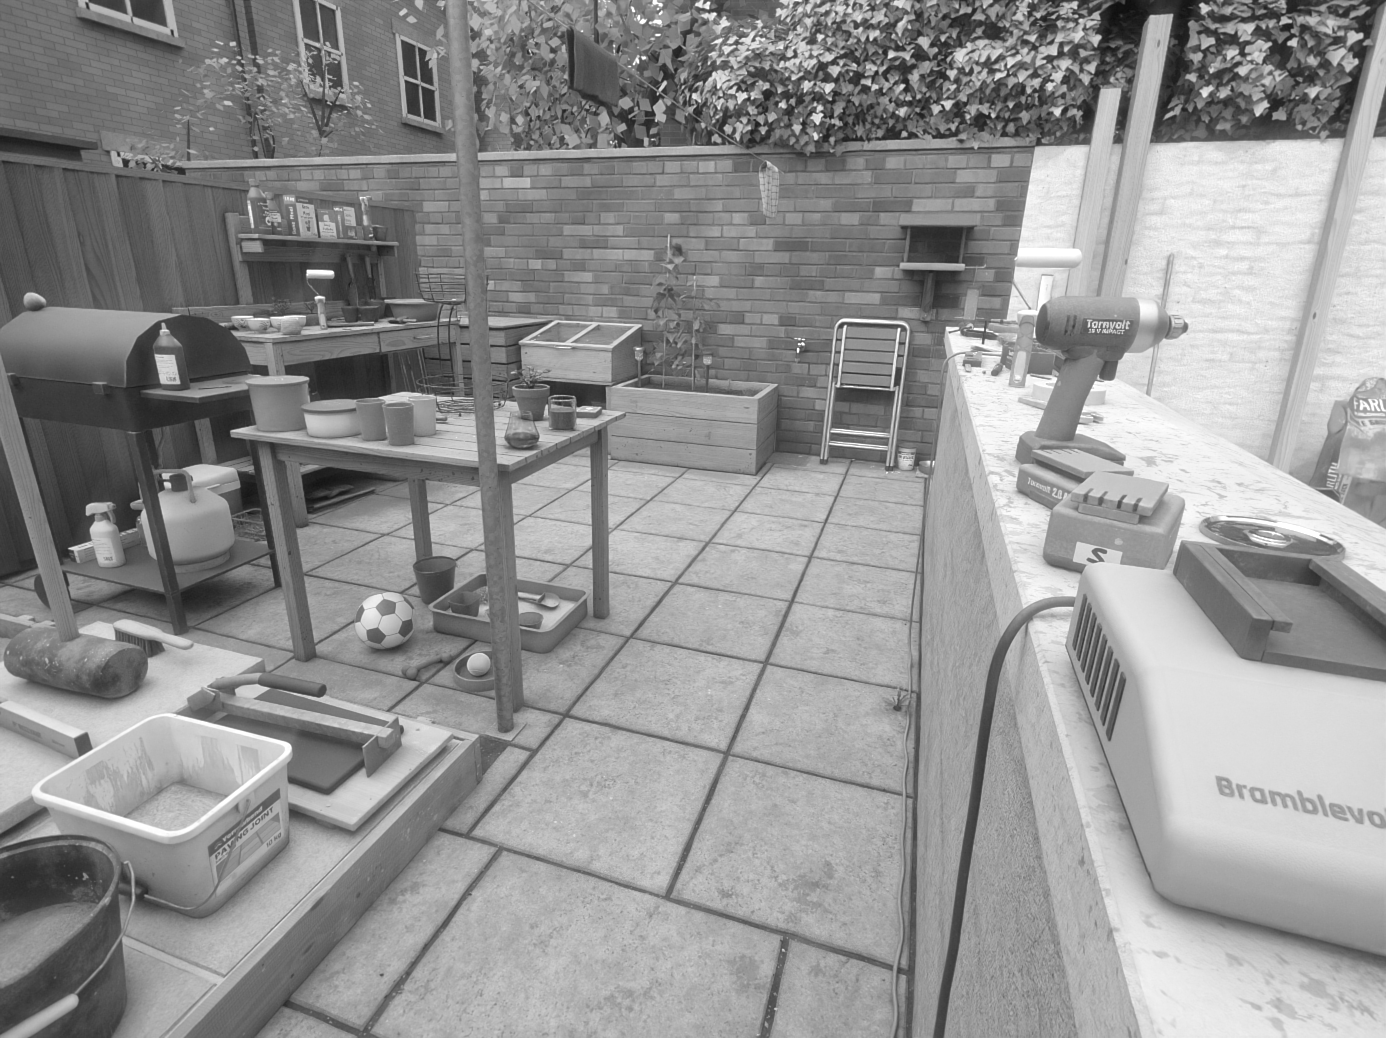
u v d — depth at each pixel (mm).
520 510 3516
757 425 4118
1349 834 234
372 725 1489
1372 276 3514
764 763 1763
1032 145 3792
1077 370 789
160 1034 996
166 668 1770
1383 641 300
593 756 1764
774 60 3938
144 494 2132
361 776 1449
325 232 3630
